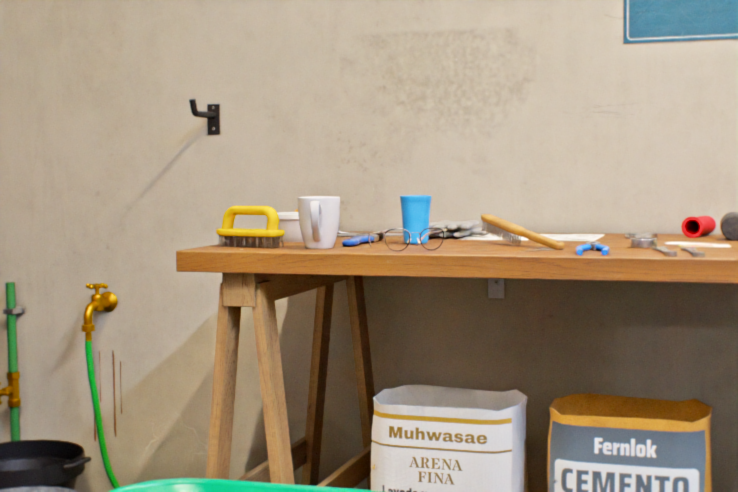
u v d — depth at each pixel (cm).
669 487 204.5
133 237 302.0
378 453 223.0
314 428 278.8
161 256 299.8
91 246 306.3
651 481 205.5
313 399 277.9
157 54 296.0
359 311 274.1
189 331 298.7
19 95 310.1
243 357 294.3
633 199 260.5
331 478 244.0
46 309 312.1
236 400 295.8
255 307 219.7
